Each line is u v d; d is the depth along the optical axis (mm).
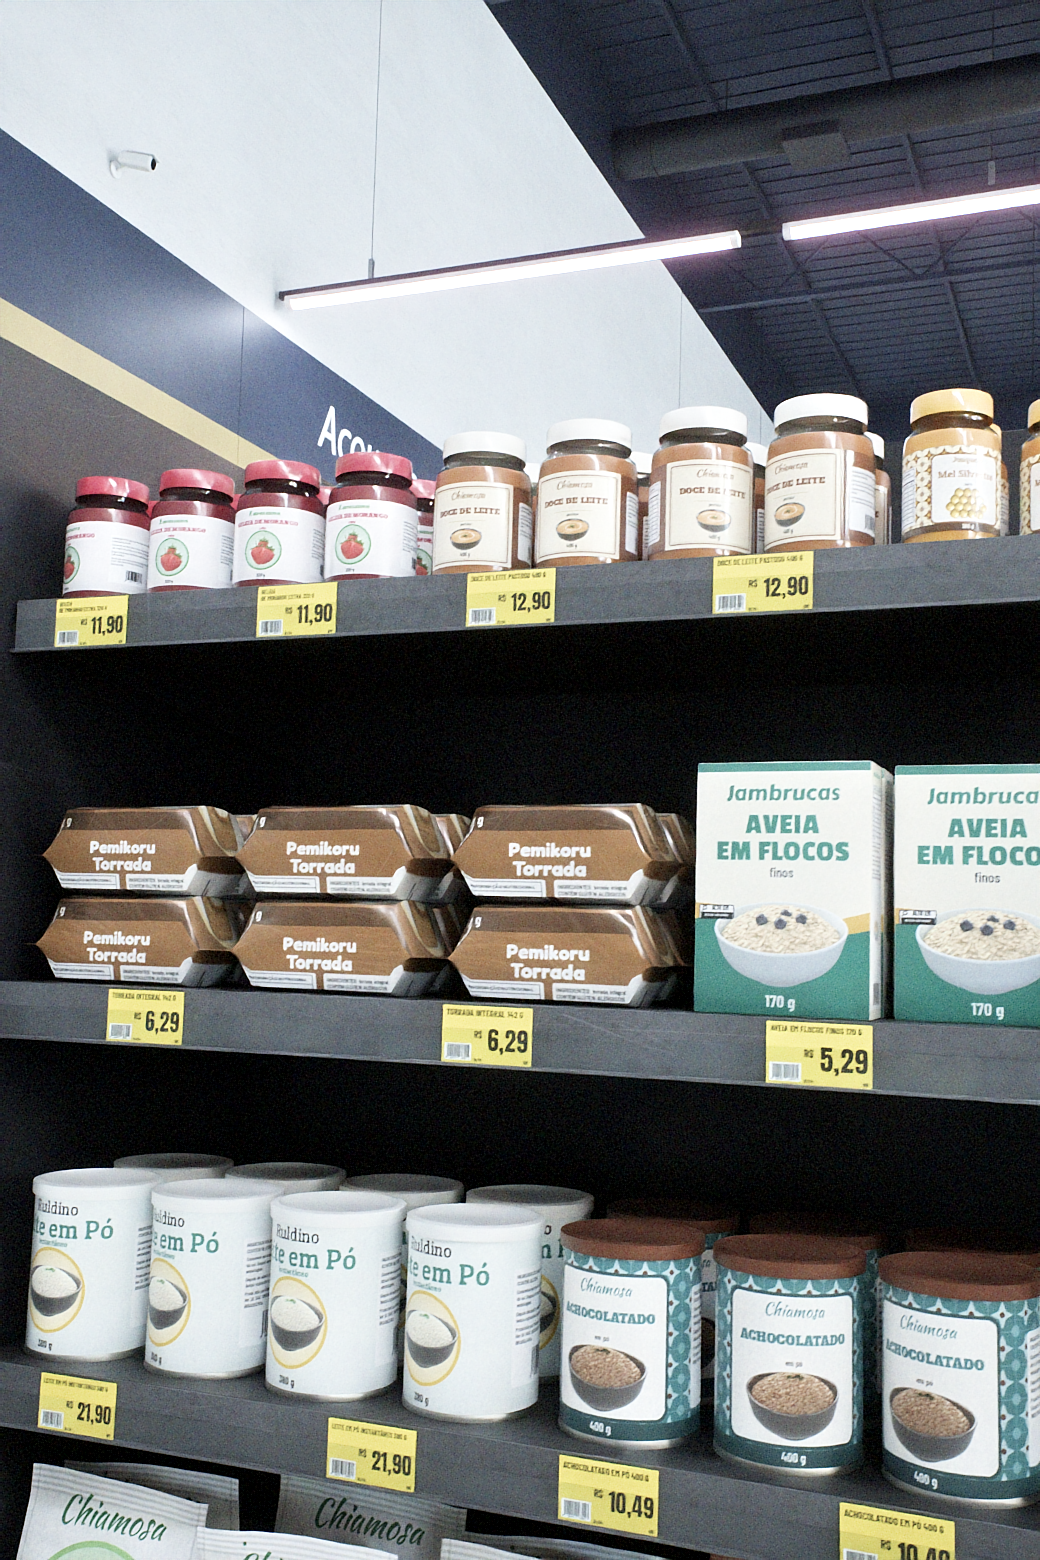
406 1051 1068
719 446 1056
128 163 6440
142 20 6701
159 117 6804
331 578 1161
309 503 1193
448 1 9679
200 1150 1475
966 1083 929
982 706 1343
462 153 9852
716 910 1020
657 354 13818
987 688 1343
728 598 1014
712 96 12708
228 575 1226
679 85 12665
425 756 1537
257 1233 1157
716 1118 1390
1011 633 1138
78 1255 1176
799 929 998
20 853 1243
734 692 1426
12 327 5817
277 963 1134
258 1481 1517
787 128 12055
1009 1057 922
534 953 1059
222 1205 1142
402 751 1547
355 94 8511
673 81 12610
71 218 6154
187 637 1172
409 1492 1029
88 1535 1187
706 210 14781
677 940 1113
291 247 7844
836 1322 979
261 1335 1157
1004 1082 921
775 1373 973
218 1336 1135
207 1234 1140
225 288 7272
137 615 1191
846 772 997
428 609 1098
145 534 1260
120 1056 1361
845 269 15949
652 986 1061
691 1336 1031
